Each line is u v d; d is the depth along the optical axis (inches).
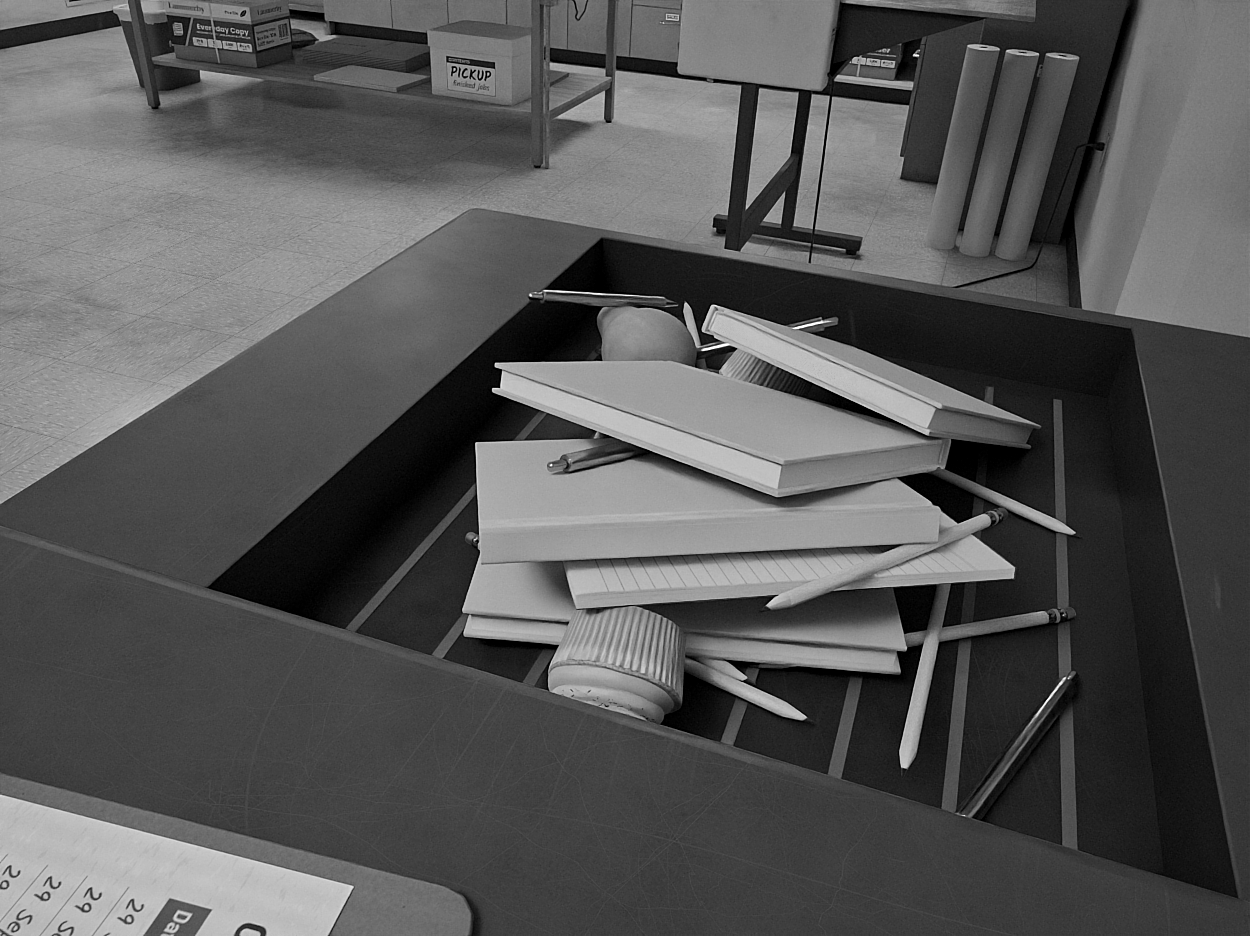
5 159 159.55
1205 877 14.66
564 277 31.14
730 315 23.57
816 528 18.49
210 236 135.43
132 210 142.55
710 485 20.09
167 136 174.71
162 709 11.15
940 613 20.86
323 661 11.89
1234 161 86.47
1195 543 20.23
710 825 10.19
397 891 9.26
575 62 243.58
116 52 230.23
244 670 11.71
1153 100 101.80
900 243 145.96
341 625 20.46
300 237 136.69
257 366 24.73
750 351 23.23
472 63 167.91
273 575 19.63
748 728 18.63
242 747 10.75
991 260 141.75
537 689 11.74
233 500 19.93
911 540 18.85
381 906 9.13
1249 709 16.35
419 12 247.36
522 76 169.94
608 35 188.51
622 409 20.60
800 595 16.87
